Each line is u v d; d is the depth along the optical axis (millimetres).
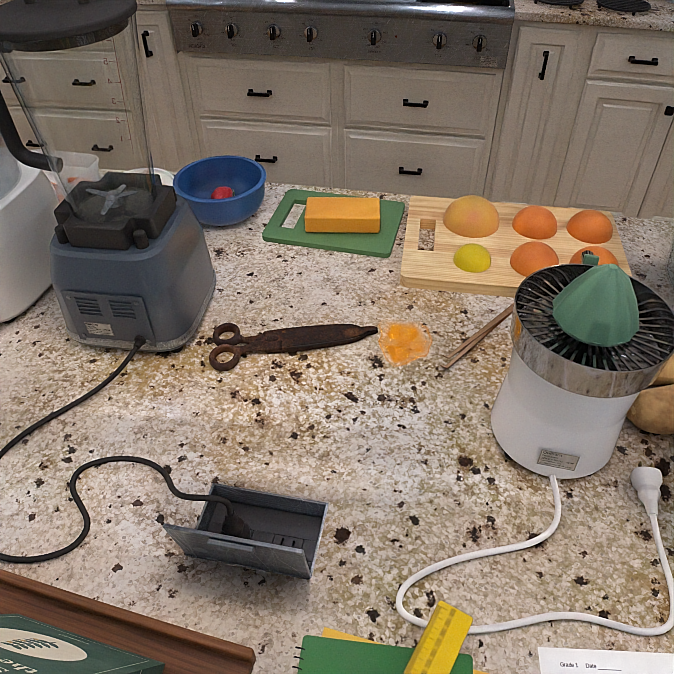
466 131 2288
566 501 649
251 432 723
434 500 653
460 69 2148
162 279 742
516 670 526
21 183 840
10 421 739
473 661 533
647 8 1921
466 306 882
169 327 783
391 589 583
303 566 561
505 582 585
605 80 2070
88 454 702
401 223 1041
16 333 855
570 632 549
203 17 2137
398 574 594
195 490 666
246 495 678
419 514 641
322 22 2072
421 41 2051
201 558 643
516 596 575
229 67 2291
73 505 653
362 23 2049
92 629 543
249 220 1055
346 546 616
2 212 800
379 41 2079
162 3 2150
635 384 540
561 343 569
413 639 548
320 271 947
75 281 744
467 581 587
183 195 980
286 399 760
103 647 510
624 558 599
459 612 532
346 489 665
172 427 730
